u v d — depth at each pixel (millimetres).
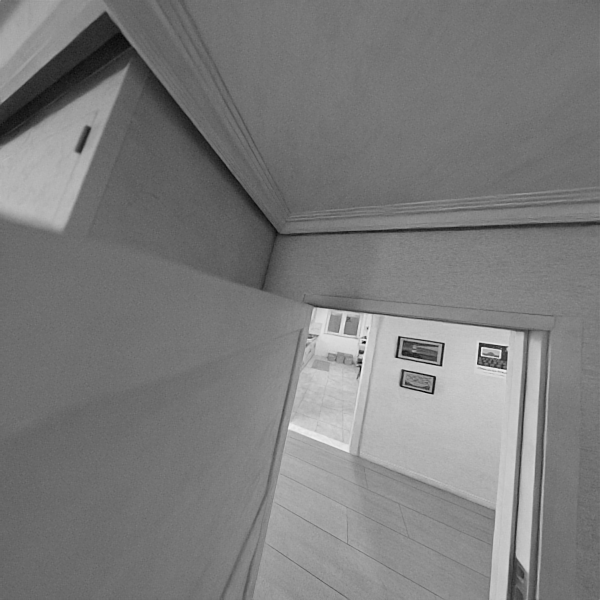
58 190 268
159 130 319
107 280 90
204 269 474
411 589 816
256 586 769
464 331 1469
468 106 298
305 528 995
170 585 185
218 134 374
